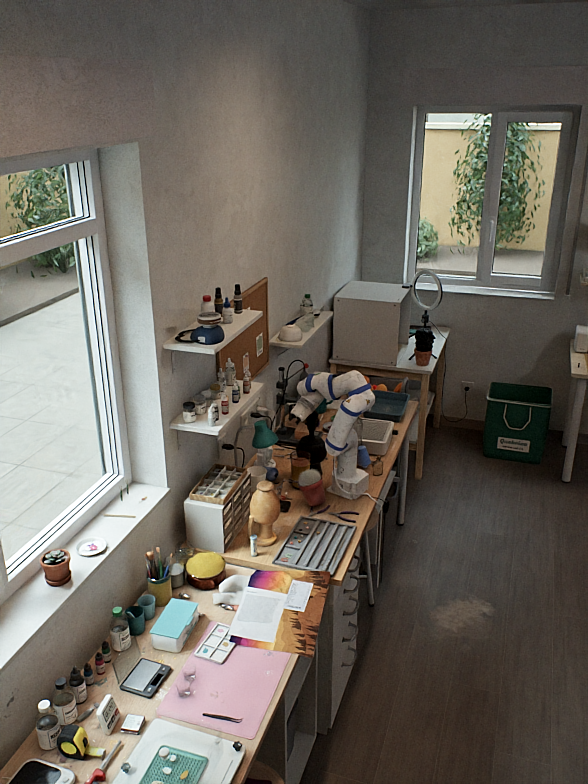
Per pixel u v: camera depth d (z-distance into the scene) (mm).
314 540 2733
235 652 2205
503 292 4919
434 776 2664
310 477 2904
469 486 4551
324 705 2781
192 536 2688
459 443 5087
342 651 2847
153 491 2583
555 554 3895
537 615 3456
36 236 1978
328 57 3795
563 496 4432
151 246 2294
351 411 2766
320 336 4312
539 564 3817
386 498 4258
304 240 3789
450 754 2750
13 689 1895
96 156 2195
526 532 4086
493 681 3081
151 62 2139
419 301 4728
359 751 2766
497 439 4816
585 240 4575
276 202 3321
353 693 3028
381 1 3979
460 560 3855
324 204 4055
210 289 2755
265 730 1949
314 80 3624
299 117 3478
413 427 4723
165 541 2651
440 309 5048
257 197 3093
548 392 4879
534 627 3381
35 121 1691
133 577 2450
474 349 5075
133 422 2548
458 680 3088
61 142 1791
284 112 3277
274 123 3176
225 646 2224
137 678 2095
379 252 5039
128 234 2273
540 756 2738
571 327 4802
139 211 2230
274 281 3426
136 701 2037
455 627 3386
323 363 4453
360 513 2907
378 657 3215
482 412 5230
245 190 2960
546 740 2804
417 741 2806
